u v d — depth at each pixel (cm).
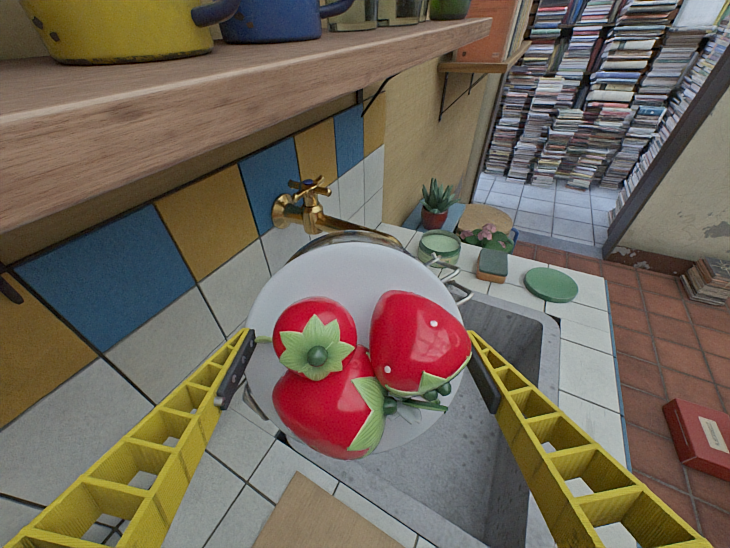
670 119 200.5
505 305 62.3
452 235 75.5
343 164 59.6
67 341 26.7
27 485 27.4
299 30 22.3
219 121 11.8
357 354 10.7
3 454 25.1
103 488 6.4
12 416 24.9
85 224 25.9
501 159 308.8
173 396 8.6
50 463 28.5
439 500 51.4
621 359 151.1
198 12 15.4
